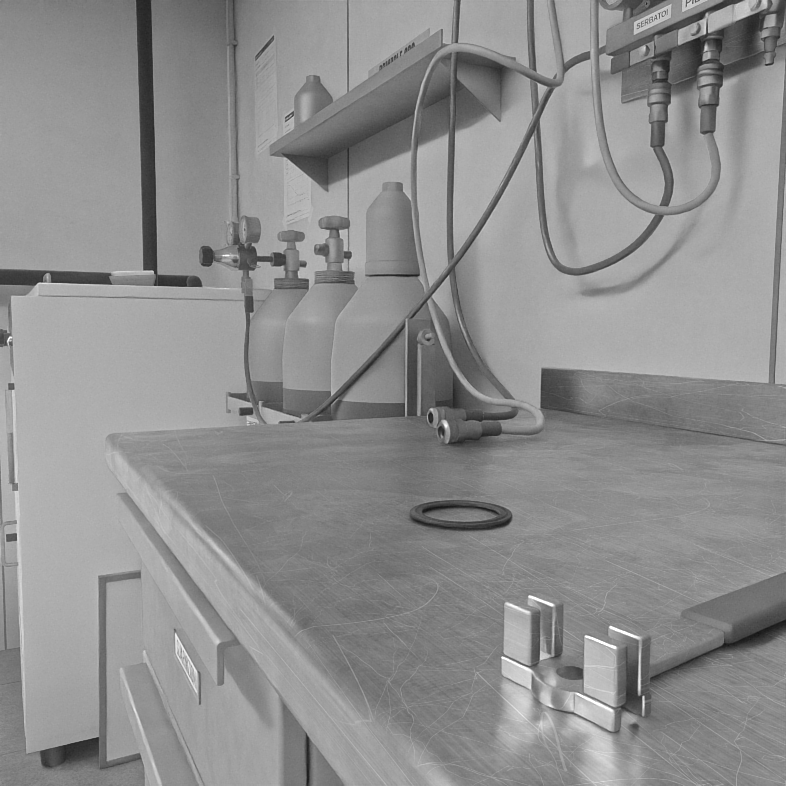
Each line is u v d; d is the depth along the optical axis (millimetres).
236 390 1886
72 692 1767
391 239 1220
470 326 1310
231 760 488
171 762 611
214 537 430
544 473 616
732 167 835
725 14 767
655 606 324
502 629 298
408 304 1201
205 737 553
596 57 869
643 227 952
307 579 356
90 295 1720
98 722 1799
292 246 1694
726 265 846
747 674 262
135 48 2466
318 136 1629
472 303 1302
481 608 320
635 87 951
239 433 841
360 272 1703
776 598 312
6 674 2258
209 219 2612
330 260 1469
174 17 2512
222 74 2595
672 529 447
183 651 612
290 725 400
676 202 905
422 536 429
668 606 324
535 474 612
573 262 1069
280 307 1645
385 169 1575
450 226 1142
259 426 900
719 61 841
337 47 1770
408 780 213
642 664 229
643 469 636
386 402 1184
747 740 220
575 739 220
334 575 362
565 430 875
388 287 1214
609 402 987
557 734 222
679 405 885
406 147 1491
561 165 1085
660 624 304
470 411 915
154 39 2489
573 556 393
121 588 1717
